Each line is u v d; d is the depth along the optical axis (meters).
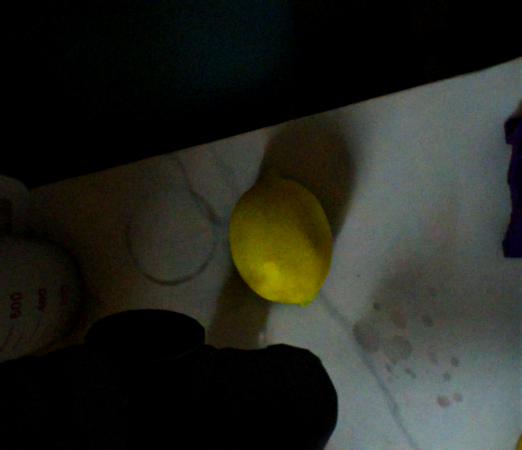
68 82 0.345
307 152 0.295
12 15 0.332
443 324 0.268
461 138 0.276
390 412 0.270
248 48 0.366
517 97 0.272
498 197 0.269
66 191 0.328
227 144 0.307
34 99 0.377
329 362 0.279
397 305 0.274
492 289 0.265
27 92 0.377
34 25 0.328
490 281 0.265
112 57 0.327
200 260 0.303
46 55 0.334
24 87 0.375
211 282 0.300
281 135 0.299
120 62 0.330
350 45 0.861
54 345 0.319
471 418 0.261
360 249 0.282
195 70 0.350
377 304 0.277
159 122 0.368
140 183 0.317
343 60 0.921
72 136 0.388
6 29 0.339
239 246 0.236
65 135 0.391
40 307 0.262
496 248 0.266
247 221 0.230
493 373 0.261
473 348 0.264
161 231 0.310
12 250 0.258
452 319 0.267
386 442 0.268
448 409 0.263
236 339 0.293
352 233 0.284
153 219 0.312
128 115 0.361
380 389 0.272
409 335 0.271
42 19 0.326
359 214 0.284
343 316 0.280
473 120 0.276
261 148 0.301
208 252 0.302
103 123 0.368
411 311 0.273
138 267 0.311
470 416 0.261
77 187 0.327
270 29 0.377
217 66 0.357
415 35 0.762
